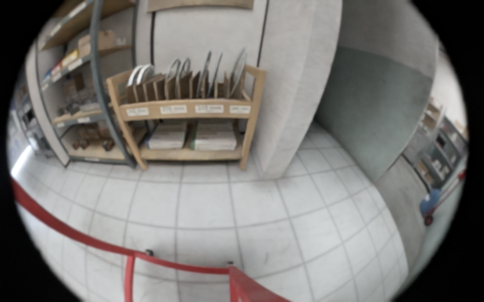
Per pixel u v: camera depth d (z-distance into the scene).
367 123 0.975
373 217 0.567
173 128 0.916
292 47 0.434
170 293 0.231
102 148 0.741
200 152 0.847
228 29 0.659
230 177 0.877
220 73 0.886
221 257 0.457
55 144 0.408
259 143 0.928
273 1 0.448
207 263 0.420
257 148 0.971
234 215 0.661
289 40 0.440
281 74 0.568
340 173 0.978
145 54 0.658
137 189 0.677
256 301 0.050
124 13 0.340
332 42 0.323
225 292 0.294
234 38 0.712
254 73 0.582
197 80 0.697
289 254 0.473
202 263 0.416
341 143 1.383
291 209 0.707
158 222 0.547
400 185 0.793
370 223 0.532
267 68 0.722
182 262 0.400
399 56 0.339
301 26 0.333
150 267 0.324
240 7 0.525
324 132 1.571
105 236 0.349
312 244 0.507
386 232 0.405
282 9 0.402
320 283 0.284
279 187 0.842
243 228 0.601
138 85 0.495
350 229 0.540
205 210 0.665
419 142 0.898
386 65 0.547
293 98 0.498
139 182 0.722
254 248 0.509
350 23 0.702
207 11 0.537
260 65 0.834
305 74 0.426
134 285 0.191
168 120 1.081
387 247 0.286
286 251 0.490
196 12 0.528
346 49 0.986
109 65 0.600
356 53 0.867
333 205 0.717
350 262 0.338
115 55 0.567
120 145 0.636
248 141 0.763
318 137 1.439
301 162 1.060
